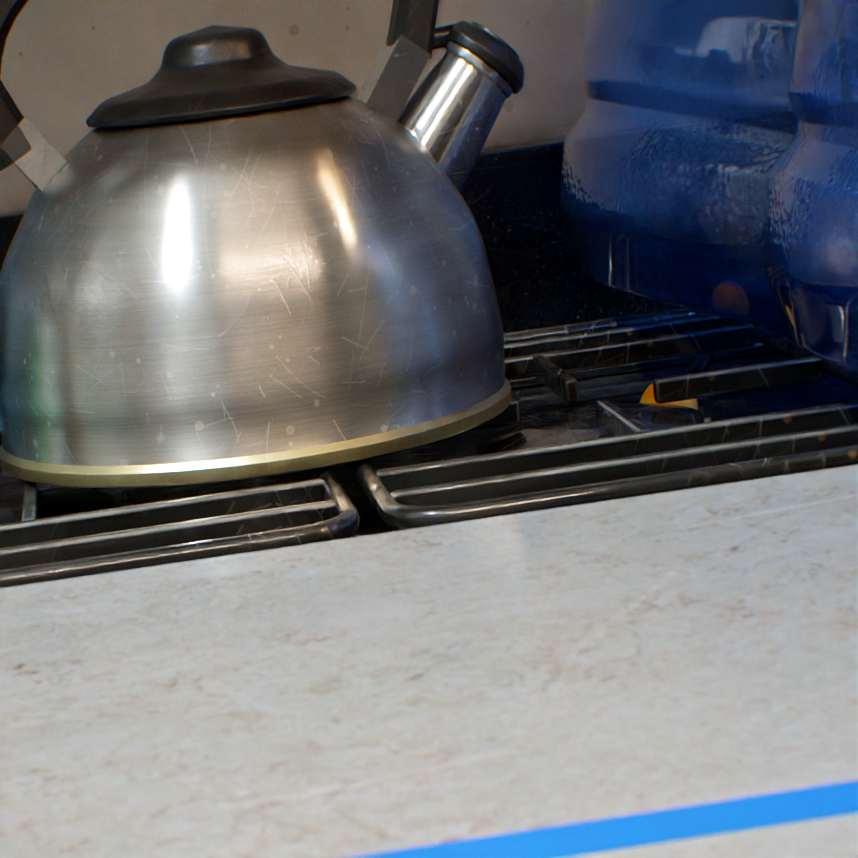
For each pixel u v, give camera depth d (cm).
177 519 93.1
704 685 49.3
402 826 43.4
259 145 96.4
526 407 124.0
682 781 43.9
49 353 97.2
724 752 45.1
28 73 133.6
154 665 56.0
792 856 39.7
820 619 52.9
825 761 44.0
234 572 64.0
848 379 103.3
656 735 46.6
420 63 103.2
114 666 56.4
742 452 90.6
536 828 42.4
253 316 94.0
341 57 135.3
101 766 49.0
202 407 94.3
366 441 95.5
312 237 94.8
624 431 97.5
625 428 97.3
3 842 45.2
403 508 87.1
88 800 47.0
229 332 94.0
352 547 65.1
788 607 54.1
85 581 65.1
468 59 103.3
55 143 134.4
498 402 101.1
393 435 96.0
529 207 135.7
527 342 120.7
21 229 101.3
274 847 43.1
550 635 54.3
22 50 133.4
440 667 52.9
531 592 58.2
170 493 113.8
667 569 58.7
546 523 65.1
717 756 45.0
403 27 103.0
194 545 85.4
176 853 43.5
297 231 94.7
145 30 133.9
